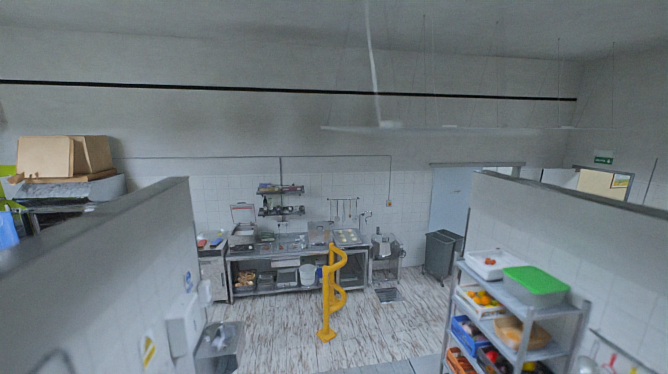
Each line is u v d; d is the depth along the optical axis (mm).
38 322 941
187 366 2205
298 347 3532
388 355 3423
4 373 826
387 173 4985
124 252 1435
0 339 818
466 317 2614
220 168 4440
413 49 4396
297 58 4228
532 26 3340
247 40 4011
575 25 3293
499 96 4993
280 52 4164
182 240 2195
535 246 2165
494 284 2104
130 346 1458
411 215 5299
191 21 3288
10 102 3728
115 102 3946
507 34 3638
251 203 4678
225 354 2367
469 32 3575
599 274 1718
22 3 2836
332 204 4948
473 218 2892
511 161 5392
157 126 4122
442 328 3889
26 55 3630
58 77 3752
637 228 1521
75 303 1102
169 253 1956
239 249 4214
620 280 1609
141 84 3947
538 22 3210
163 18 3203
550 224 2032
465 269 2321
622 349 1559
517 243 2337
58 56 3693
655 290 1454
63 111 3862
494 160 5317
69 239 1074
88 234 1186
